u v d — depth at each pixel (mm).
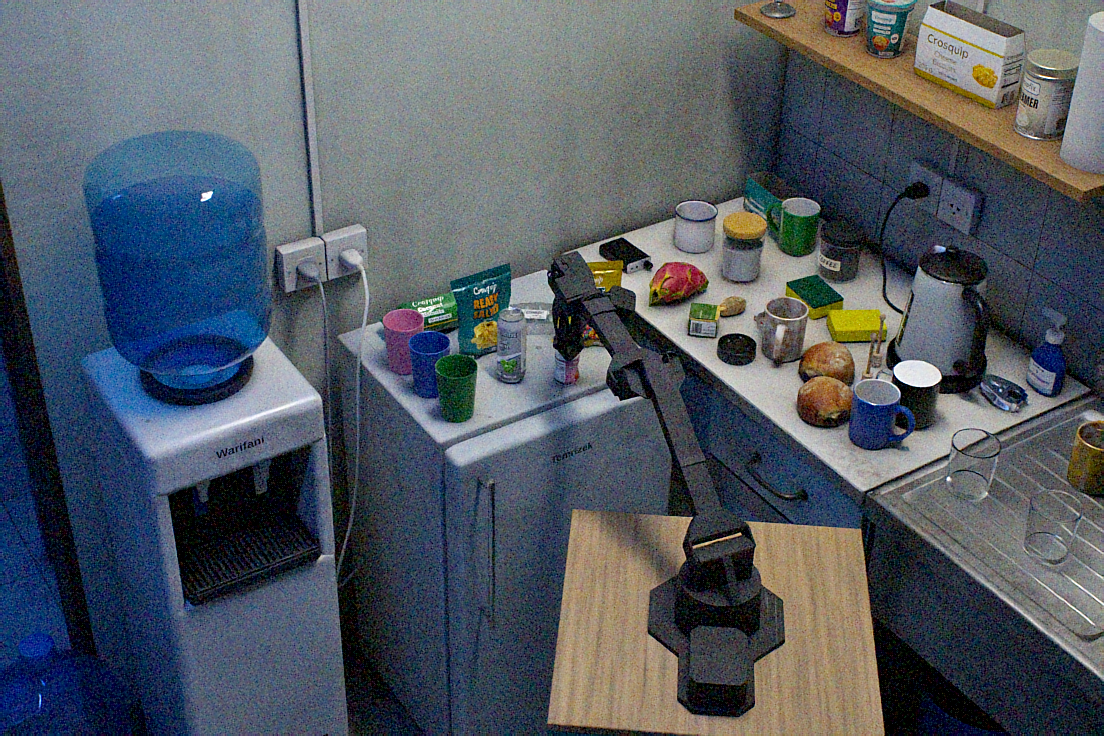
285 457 2741
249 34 2616
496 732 3081
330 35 2700
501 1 2858
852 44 2934
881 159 3155
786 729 2210
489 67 2915
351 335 2969
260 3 2599
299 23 2648
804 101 3305
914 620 2590
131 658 3143
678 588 2345
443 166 2969
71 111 2511
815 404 2725
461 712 3000
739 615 2309
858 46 2927
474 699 2993
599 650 2334
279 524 2774
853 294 3103
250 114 2690
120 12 2476
